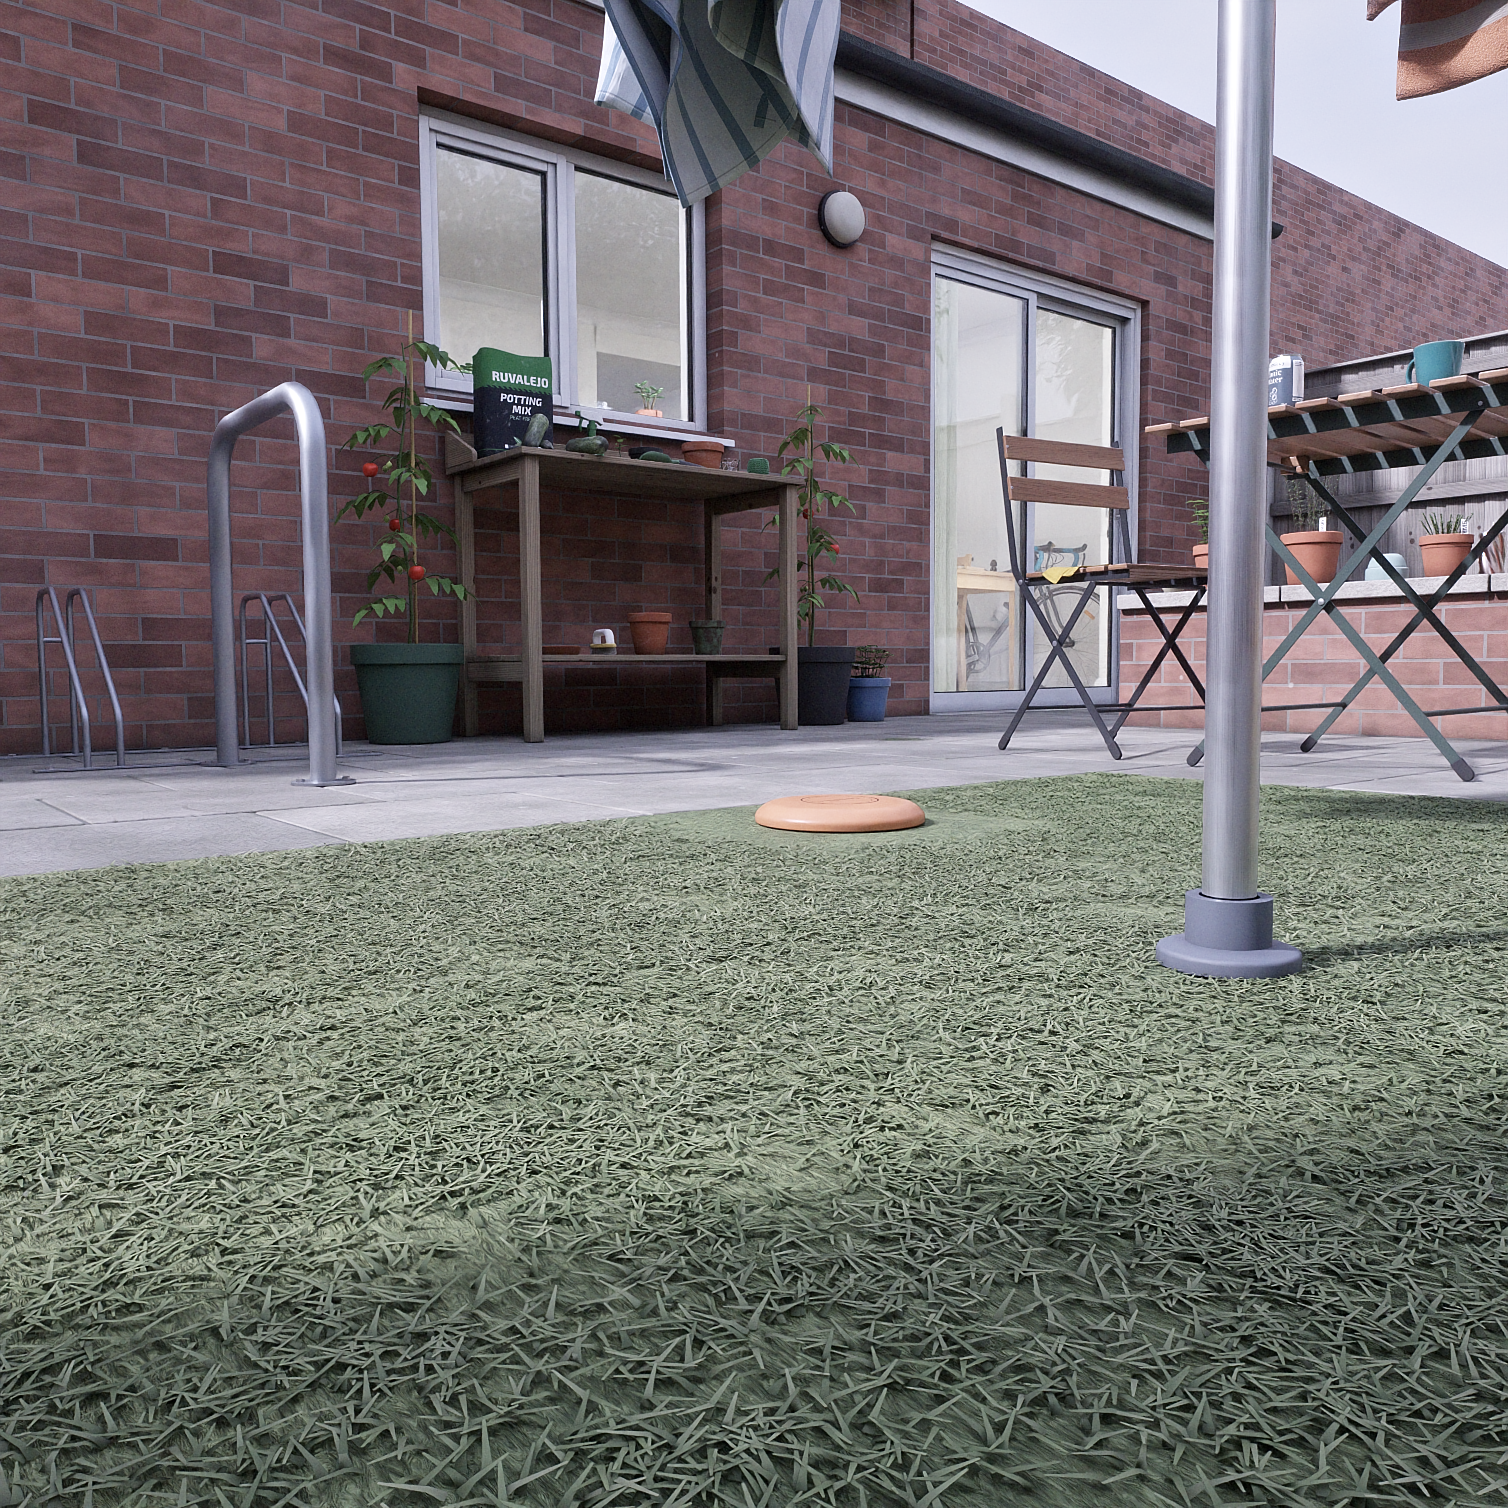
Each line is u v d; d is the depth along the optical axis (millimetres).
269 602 3463
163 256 3434
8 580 3242
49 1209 497
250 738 3647
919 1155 554
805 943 964
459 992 825
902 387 5241
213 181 3504
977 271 5588
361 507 3693
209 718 3572
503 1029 752
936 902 1138
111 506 3385
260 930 1026
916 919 1069
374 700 3576
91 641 3371
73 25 3269
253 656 3640
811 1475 331
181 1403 370
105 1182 526
